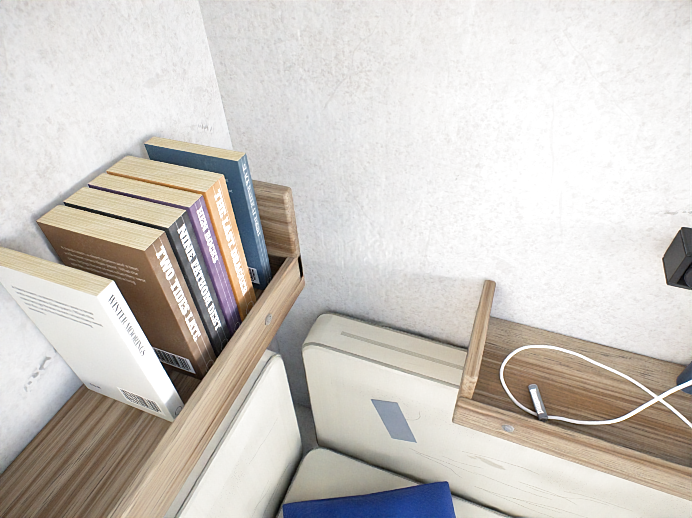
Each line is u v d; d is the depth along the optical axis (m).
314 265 0.705
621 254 0.497
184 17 0.469
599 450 0.466
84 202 0.369
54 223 0.349
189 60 0.490
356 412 0.782
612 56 0.378
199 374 0.437
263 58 0.499
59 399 0.429
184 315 0.385
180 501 0.537
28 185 0.354
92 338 0.345
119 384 0.396
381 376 0.679
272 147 0.578
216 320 0.437
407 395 0.683
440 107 0.462
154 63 0.445
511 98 0.430
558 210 0.490
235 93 0.544
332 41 0.457
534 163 0.465
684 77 0.370
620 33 0.366
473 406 0.504
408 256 0.618
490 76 0.424
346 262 0.672
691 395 0.534
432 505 0.745
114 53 0.399
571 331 0.599
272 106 0.536
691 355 0.553
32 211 0.361
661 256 0.481
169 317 0.378
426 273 0.626
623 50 0.373
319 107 0.514
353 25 0.439
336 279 0.707
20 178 0.346
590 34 0.374
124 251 0.333
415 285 0.651
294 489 0.845
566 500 0.716
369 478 0.853
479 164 0.488
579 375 0.559
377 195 0.567
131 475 0.381
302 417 1.040
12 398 0.382
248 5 0.465
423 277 0.634
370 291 0.696
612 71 0.385
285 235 0.492
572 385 0.549
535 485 0.720
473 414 0.508
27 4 0.323
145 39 0.428
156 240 0.331
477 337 0.521
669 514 0.635
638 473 0.468
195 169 0.400
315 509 0.758
